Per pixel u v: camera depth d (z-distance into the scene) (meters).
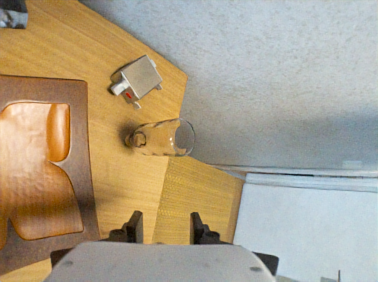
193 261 0.084
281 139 0.633
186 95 0.477
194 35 0.279
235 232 1.994
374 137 0.442
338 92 0.319
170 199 0.589
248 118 0.533
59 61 0.201
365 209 1.288
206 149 0.973
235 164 1.203
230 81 0.382
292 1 0.183
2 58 0.156
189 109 0.554
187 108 0.550
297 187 1.780
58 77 0.201
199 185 0.683
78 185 0.200
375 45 0.200
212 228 0.734
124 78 0.237
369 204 1.279
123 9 0.242
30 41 0.174
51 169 0.182
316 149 0.649
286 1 0.185
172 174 0.597
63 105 0.191
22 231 0.154
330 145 0.582
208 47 0.300
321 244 1.429
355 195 1.373
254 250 1.799
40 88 0.170
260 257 0.115
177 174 0.611
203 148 0.965
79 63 0.219
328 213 1.480
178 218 0.610
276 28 0.230
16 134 0.157
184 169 0.633
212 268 0.079
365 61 0.229
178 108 0.342
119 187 0.261
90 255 0.083
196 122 0.643
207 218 0.713
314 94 0.350
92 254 0.084
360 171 0.758
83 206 0.202
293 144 0.654
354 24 0.184
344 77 0.276
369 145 0.499
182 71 0.381
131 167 0.275
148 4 0.230
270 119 0.508
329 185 1.585
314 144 0.608
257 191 1.989
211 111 0.539
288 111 0.444
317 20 0.196
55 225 0.180
